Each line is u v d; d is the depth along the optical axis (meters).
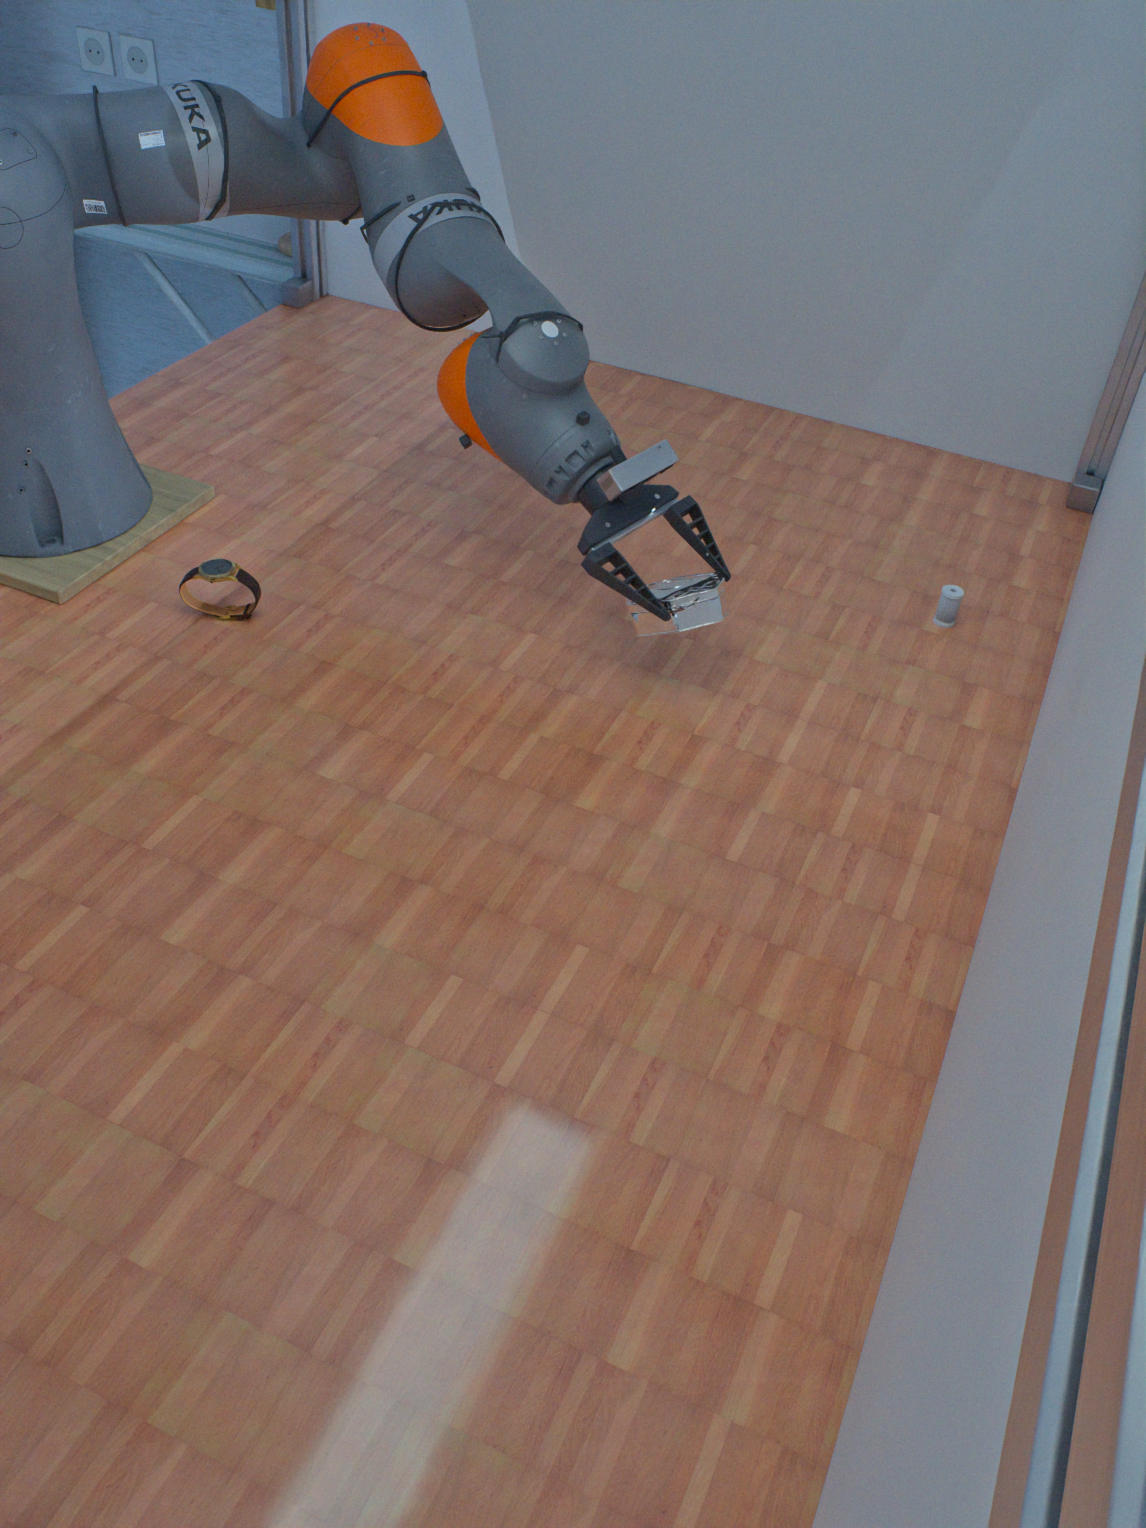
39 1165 0.893
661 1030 1.023
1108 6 1.471
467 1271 0.858
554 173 1.857
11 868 1.104
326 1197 0.891
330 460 1.699
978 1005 0.862
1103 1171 0.130
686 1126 0.956
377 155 1.342
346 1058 0.981
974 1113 0.654
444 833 1.176
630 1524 0.746
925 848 1.207
